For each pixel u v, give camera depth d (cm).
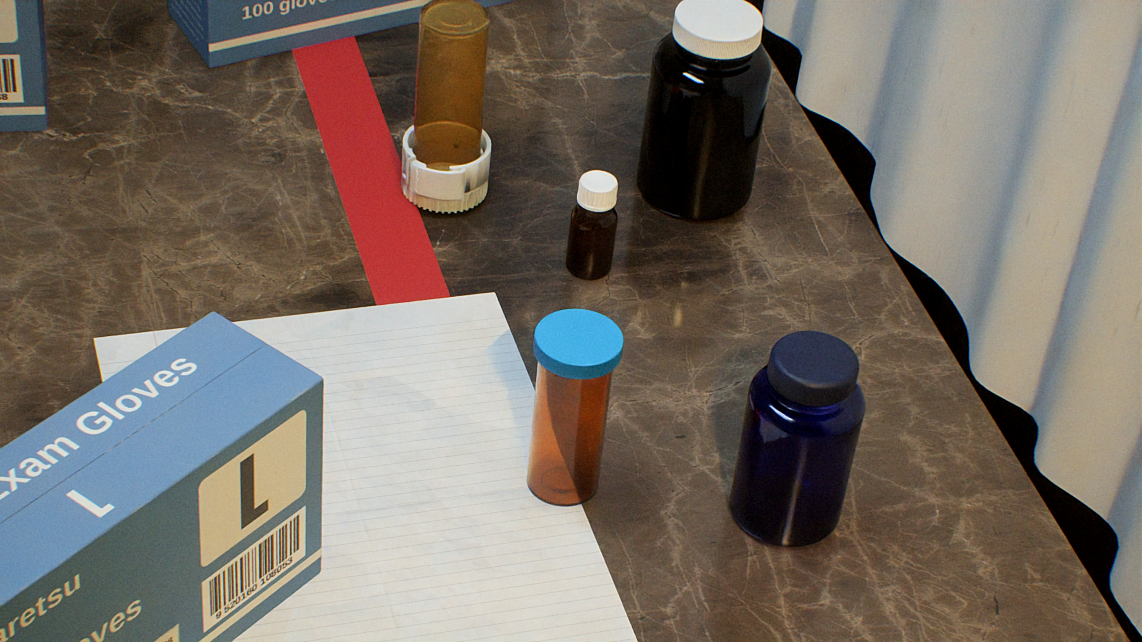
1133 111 103.3
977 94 119.3
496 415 116.1
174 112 133.6
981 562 111.1
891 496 114.1
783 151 135.5
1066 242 112.6
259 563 101.9
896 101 127.5
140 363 98.6
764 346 122.0
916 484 114.9
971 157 121.2
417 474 112.4
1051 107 109.7
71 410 96.1
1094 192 109.8
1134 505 108.9
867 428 117.7
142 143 131.1
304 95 135.9
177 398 97.2
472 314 121.9
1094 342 109.6
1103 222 106.8
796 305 124.8
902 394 119.9
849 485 114.4
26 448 94.2
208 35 135.6
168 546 95.3
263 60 138.3
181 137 131.8
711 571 109.2
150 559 94.6
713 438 116.2
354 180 130.0
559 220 128.8
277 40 138.2
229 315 120.4
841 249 128.9
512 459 113.8
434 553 108.5
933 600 108.9
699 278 125.9
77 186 127.6
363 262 124.5
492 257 125.8
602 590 107.6
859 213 131.5
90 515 91.6
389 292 122.8
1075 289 112.9
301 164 130.8
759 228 129.7
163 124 132.6
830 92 137.4
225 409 96.9
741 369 120.4
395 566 107.7
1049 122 110.2
